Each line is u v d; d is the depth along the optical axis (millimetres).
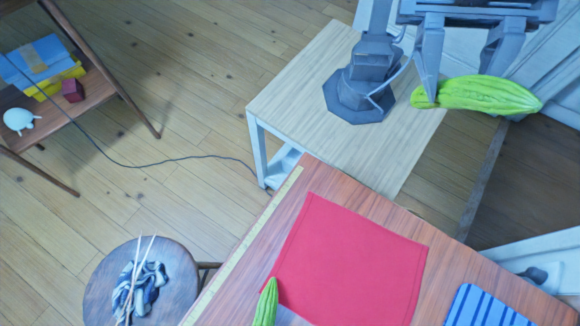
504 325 509
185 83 1664
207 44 1800
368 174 754
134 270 745
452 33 1439
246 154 1481
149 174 1417
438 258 558
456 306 520
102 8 1910
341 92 815
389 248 562
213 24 1878
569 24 1133
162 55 1750
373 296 525
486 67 327
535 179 1472
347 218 585
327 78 889
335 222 581
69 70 1130
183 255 822
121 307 744
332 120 823
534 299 532
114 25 1846
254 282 529
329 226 577
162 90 1638
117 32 1820
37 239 1269
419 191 1424
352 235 571
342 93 809
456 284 538
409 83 891
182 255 821
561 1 1105
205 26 1868
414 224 585
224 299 515
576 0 1082
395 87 882
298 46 1818
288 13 1946
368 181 746
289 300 517
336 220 583
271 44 1818
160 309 762
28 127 1059
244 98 1632
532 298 532
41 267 1221
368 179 748
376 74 760
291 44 1823
